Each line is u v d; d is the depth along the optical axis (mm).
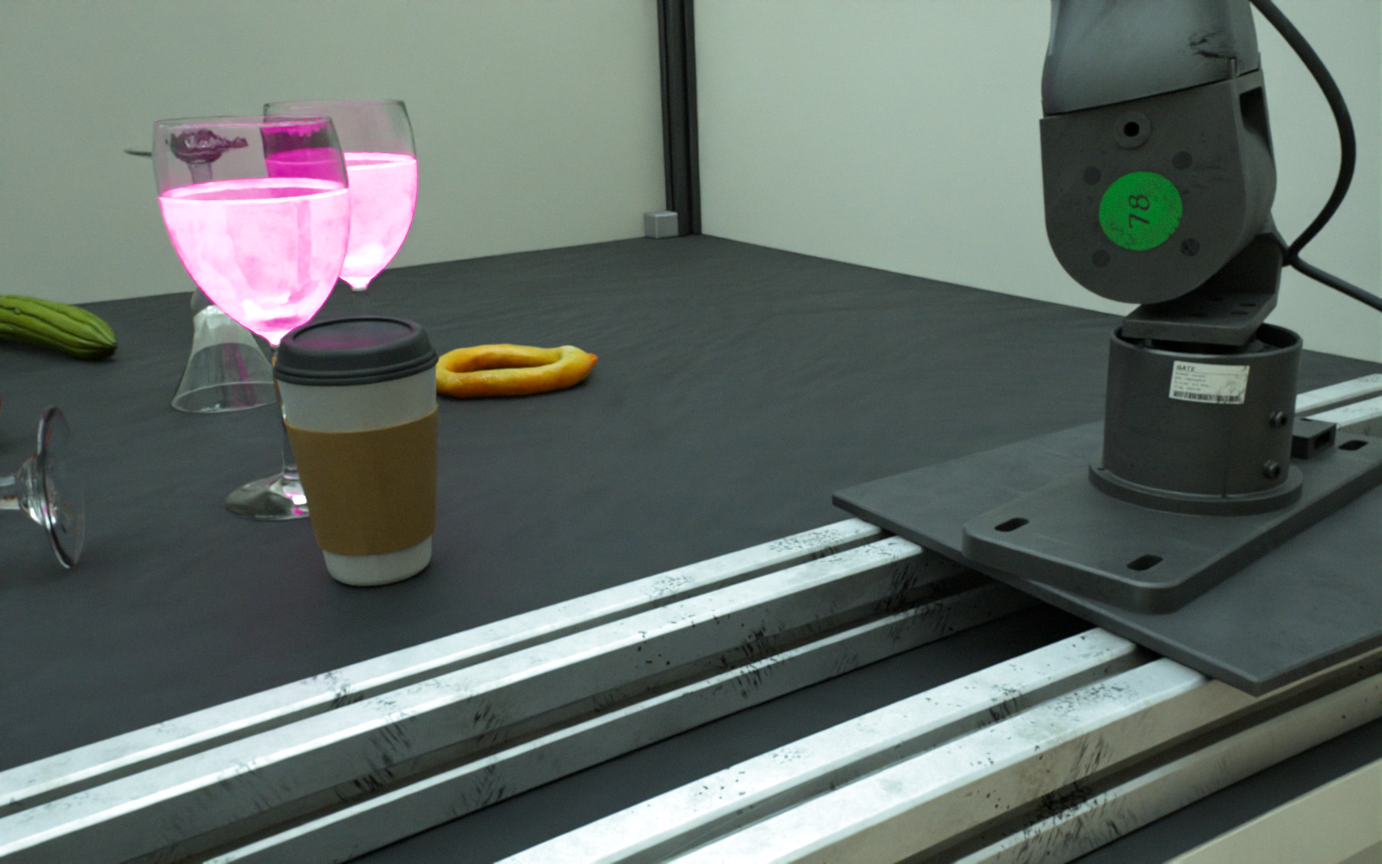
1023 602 510
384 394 525
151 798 341
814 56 1247
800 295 1122
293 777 359
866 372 867
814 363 895
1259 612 404
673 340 977
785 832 312
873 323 1007
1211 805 389
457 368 879
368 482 534
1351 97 824
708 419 776
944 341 942
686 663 426
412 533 553
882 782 330
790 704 449
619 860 307
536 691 395
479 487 674
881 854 320
